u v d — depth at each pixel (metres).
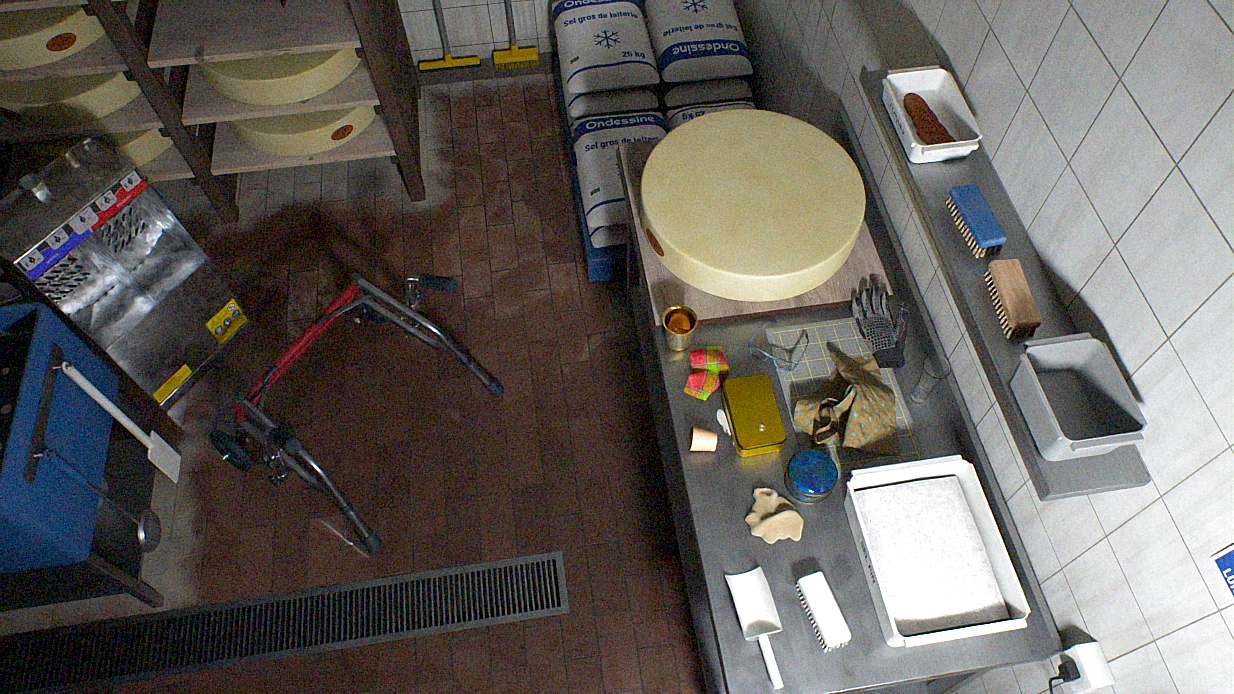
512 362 3.267
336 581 2.830
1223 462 1.344
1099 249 1.574
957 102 1.937
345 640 2.733
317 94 3.203
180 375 3.125
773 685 1.811
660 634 2.747
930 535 1.945
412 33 3.801
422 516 2.948
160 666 2.690
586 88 3.401
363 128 3.470
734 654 1.881
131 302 2.904
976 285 1.730
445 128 3.906
